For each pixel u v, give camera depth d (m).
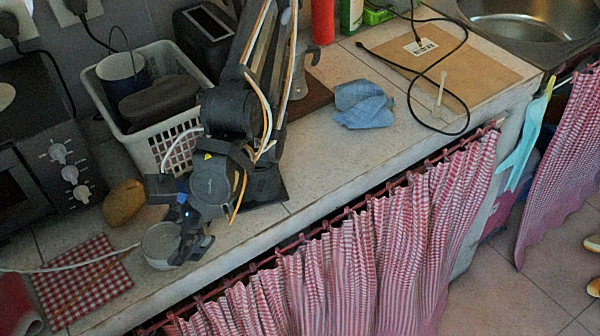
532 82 1.108
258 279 0.851
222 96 0.649
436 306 1.589
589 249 1.728
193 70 0.915
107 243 0.822
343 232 0.911
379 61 1.163
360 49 1.201
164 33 1.053
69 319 0.728
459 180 1.107
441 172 1.007
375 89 1.058
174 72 1.026
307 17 1.261
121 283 0.768
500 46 1.185
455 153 1.012
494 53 1.168
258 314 0.920
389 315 1.378
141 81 0.892
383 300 1.313
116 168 0.950
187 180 0.726
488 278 1.695
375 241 1.010
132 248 0.814
